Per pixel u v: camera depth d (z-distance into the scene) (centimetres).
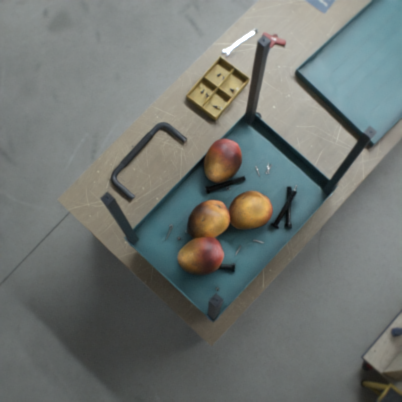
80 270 300.3
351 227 304.3
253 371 291.6
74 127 313.5
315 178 242.6
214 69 265.6
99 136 312.6
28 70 319.2
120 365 292.0
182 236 238.4
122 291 298.5
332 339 294.3
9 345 293.5
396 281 299.4
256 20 270.3
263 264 236.5
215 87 263.3
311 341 294.2
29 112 315.0
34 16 325.0
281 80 265.1
